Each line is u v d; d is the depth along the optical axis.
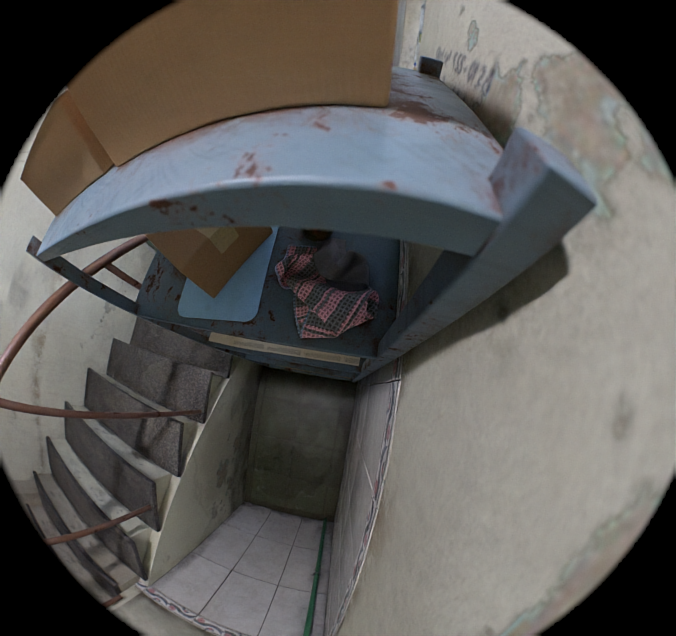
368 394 0.821
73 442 0.471
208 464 0.905
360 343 0.383
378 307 0.401
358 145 0.069
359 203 0.070
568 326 0.064
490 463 0.099
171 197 0.068
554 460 0.053
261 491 1.368
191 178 0.068
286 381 1.621
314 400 1.580
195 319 0.401
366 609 0.144
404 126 0.076
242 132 0.078
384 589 0.141
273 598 0.434
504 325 0.118
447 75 0.154
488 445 0.107
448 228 0.072
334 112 0.081
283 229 0.457
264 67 0.056
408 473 0.231
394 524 0.213
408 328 0.192
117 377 0.932
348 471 1.034
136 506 0.435
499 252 0.073
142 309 0.412
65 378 0.570
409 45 0.535
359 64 0.057
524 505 0.057
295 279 0.394
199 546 0.634
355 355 0.388
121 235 0.092
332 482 1.400
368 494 0.421
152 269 0.444
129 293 1.126
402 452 0.277
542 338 0.082
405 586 0.110
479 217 0.062
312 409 1.561
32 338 0.316
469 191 0.061
